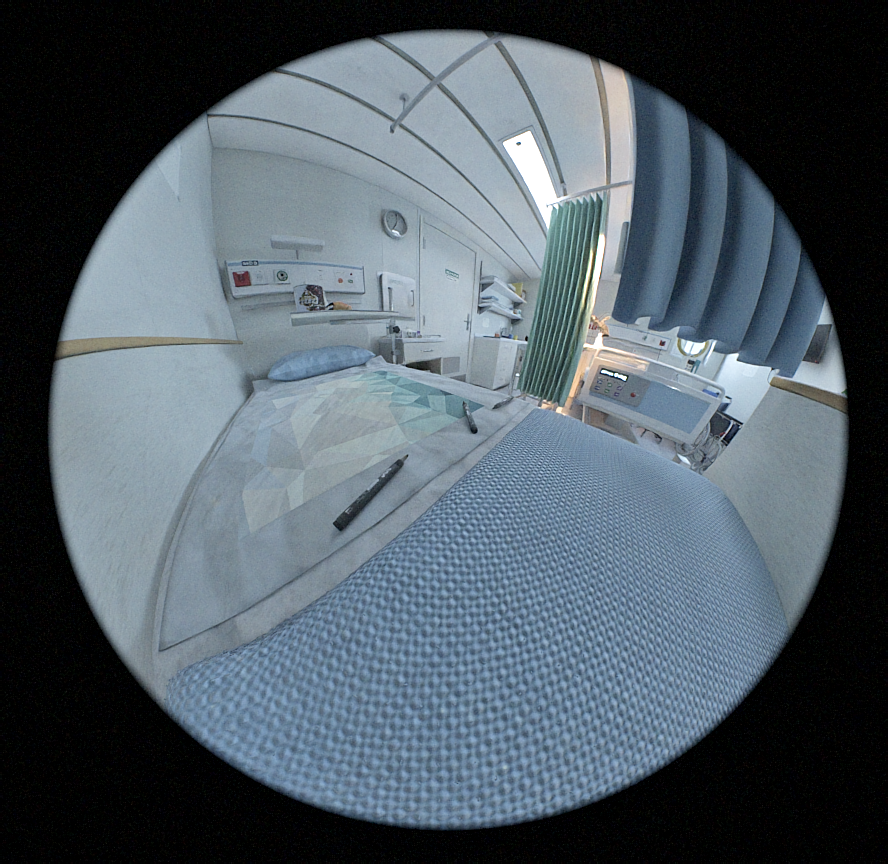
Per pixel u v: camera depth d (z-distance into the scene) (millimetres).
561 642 61
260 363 711
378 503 179
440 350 1341
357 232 747
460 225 1142
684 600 52
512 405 456
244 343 600
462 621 79
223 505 129
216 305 352
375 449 264
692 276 98
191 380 200
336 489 189
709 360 991
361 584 97
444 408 415
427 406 422
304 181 360
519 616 80
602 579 91
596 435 294
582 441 275
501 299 2345
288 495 167
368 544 140
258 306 569
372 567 110
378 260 957
